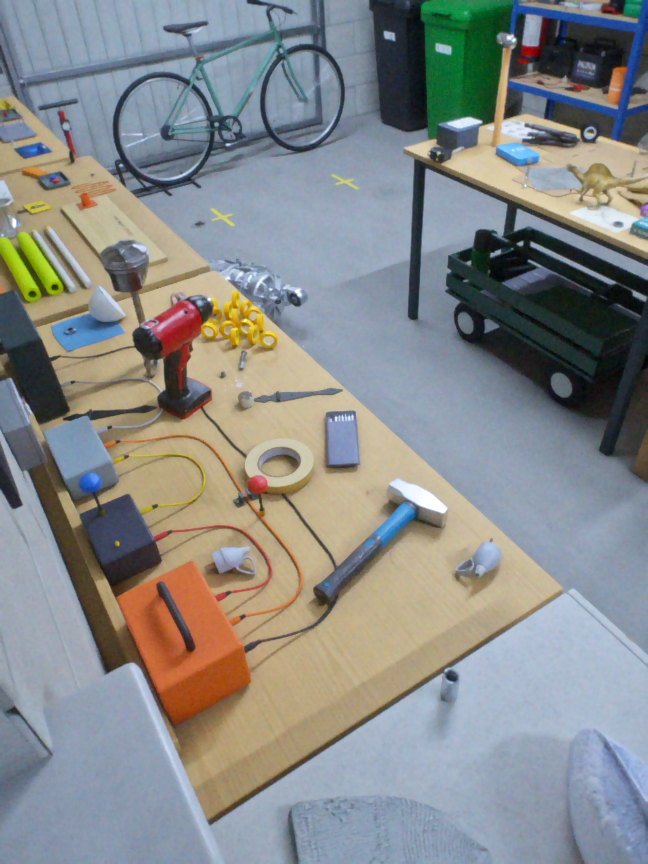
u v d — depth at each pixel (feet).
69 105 14.085
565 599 2.929
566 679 2.650
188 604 2.962
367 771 2.427
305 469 3.953
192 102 15.391
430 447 7.767
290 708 2.924
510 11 13.500
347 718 2.877
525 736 2.491
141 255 4.284
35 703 1.086
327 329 9.819
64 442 4.054
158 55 14.384
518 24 14.322
